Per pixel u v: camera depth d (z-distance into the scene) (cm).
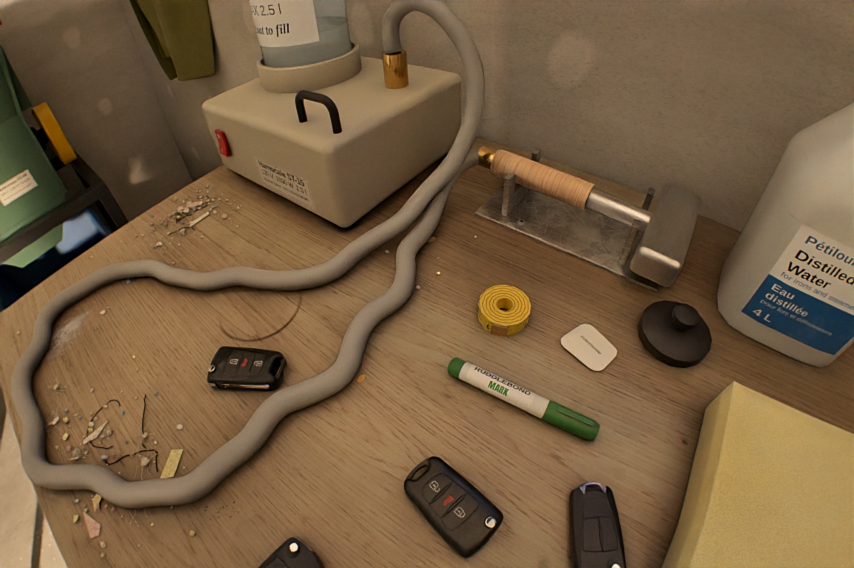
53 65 115.9
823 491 20.6
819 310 29.1
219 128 52.3
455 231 48.9
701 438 27.8
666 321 35.8
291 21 45.1
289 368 35.8
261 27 46.4
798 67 34.3
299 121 43.7
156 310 41.0
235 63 101.4
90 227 141.6
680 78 43.7
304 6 44.3
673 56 42.6
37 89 114.5
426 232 45.5
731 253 40.5
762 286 32.2
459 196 54.1
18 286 122.0
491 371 35.1
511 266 44.4
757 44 35.8
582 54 49.6
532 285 42.3
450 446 30.4
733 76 39.5
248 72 100.1
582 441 30.0
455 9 56.3
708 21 37.7
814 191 25.5
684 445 28.9
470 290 42.1
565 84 53.8
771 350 34.5
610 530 23.8
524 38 53.1
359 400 33.4
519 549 24.6
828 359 31.1
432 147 55.0
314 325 39.3
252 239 49.2
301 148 42.1
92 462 28.2
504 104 62.0
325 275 41.7
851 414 28.4
